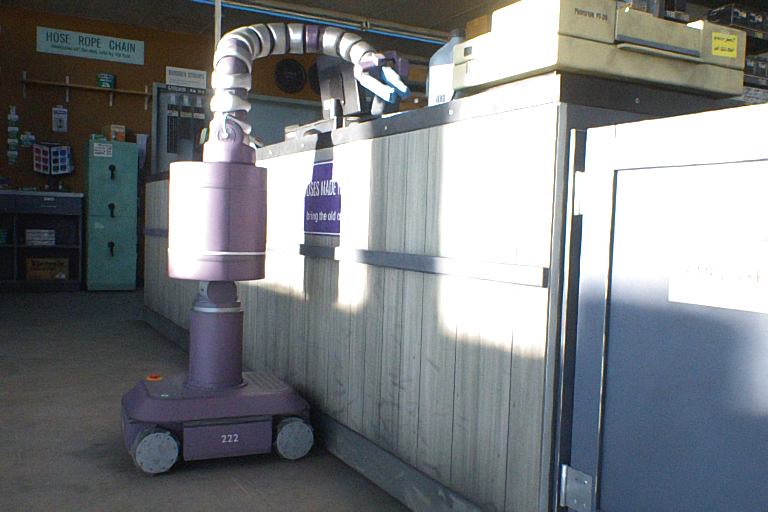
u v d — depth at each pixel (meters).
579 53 1.468
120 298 6.369
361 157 2.074
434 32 7.059
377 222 1.987
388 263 1.898
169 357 3.719
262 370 2.829
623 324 1.287
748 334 1.074
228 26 7.196
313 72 8.178
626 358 1.281
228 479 1.988
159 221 4.578
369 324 2.028
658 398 1.219
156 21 7.109
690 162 1.152
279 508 1.798
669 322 1.200
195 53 7.580
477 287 1.577
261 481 1.981
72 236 7.131
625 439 1.282
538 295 1.401
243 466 2.098
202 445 2.023
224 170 2.070
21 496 1.819
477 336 1.577
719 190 1.118
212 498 1.848
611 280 1.312
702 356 1.144
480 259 1.568
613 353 1.308
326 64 2.977
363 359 2.060
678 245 1.181
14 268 6.546
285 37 2.369
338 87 2.905
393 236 1.908
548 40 1.455
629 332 1.275
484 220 1.555
